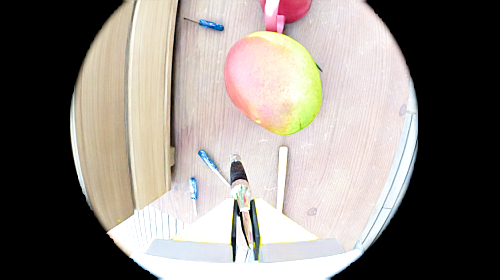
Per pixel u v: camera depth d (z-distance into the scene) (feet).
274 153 0.835
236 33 0.808
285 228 0.202
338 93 0.704
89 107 0.491
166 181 0.968
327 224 0.797
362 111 0.682
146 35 0.681
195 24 0.871
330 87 0.712
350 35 0.650
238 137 0.885
